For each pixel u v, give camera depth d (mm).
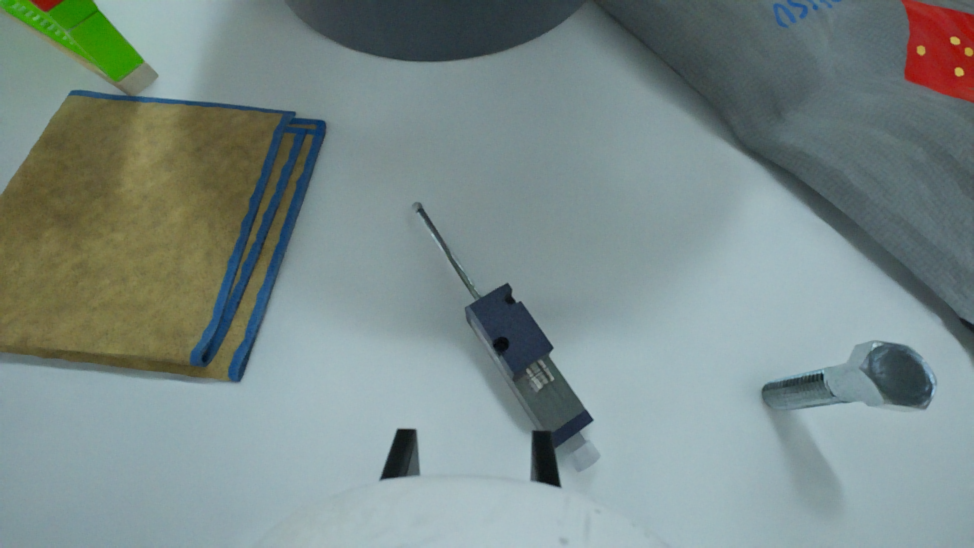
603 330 186
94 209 204
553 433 152
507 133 229
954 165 202
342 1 220
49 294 187
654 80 243
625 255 200
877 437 168
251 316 186
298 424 172
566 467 165
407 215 209
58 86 245
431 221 197
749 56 228
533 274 196
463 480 57
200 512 160
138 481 164
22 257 194
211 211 203
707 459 165
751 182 215
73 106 227
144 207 204
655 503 159
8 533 158
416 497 54
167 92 243
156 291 187
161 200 206
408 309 190
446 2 212
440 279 196
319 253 202
